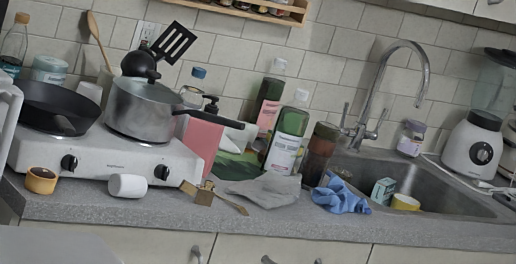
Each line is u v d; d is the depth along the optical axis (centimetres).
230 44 349.3
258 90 360.3
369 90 373.1
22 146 268.8
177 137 318.7
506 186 397.1
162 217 279.1
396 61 383.8
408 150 389.7
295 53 362.3
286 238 306.4
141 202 279.2
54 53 321.7
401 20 378.8
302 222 301.6
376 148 388.7
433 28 386.8
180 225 282.6
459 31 392.9
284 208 306.8
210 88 351.2
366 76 379.7
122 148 284.8
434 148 406.3
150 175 288.3
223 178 313.3
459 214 372.6
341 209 316.4
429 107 398.2
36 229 229.3
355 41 372.4
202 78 317.2
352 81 377.5
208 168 308.7
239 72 354.4
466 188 379.3
